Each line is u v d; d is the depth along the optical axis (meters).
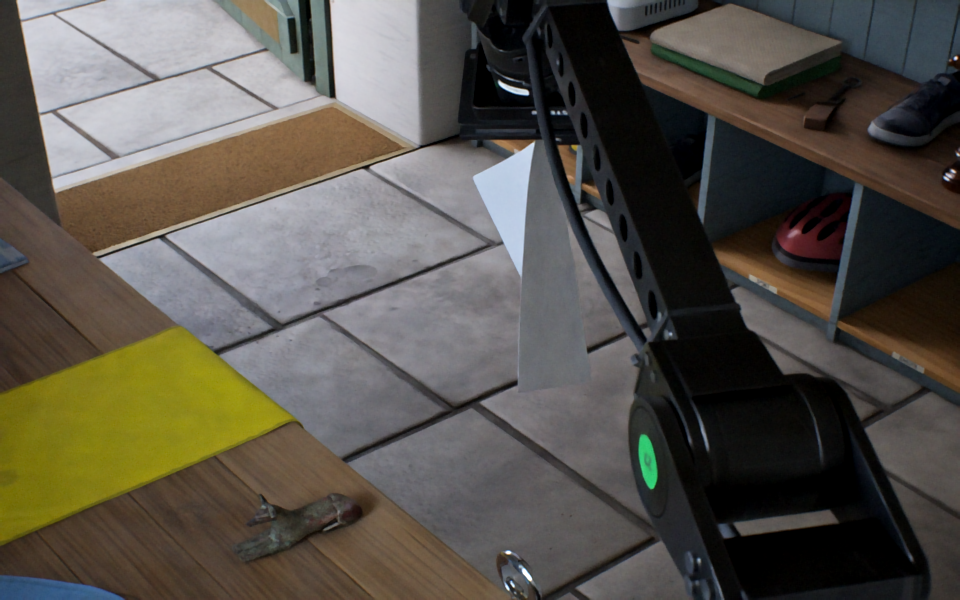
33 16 4.458
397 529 1.327
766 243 3.230
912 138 2.790
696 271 0.698
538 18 0.836
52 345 1.565
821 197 3.179
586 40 0.811
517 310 3.116
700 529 0.582
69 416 1.462
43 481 1.378
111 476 1.385
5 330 1.588
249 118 3.862
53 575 1.275
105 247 3.317
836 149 2.812
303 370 2.937
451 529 2.551
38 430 1.442
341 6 3.745
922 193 2.671
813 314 3.053
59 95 3.988
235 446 1.424
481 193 1.335
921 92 2.846
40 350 1.557
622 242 0.741
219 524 1.332
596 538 2.531
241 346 3.015
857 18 3.118
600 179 0.767
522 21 0.875
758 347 0.655
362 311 3.112
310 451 1.419
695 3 3.340
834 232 3.069
